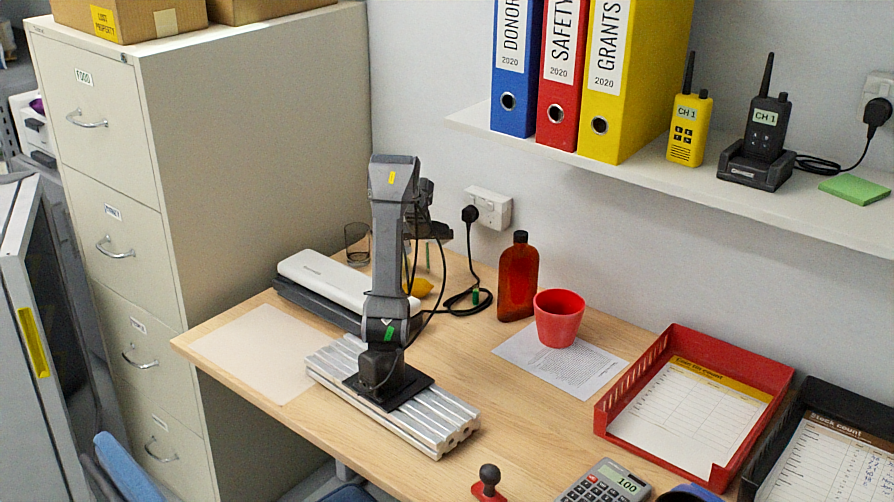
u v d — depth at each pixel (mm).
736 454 1401
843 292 1432
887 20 1224
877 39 1243
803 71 1333
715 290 1601
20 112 2441
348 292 1730
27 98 2454
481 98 1802
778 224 1158
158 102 1559
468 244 1921
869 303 1409
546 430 1459
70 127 1799
